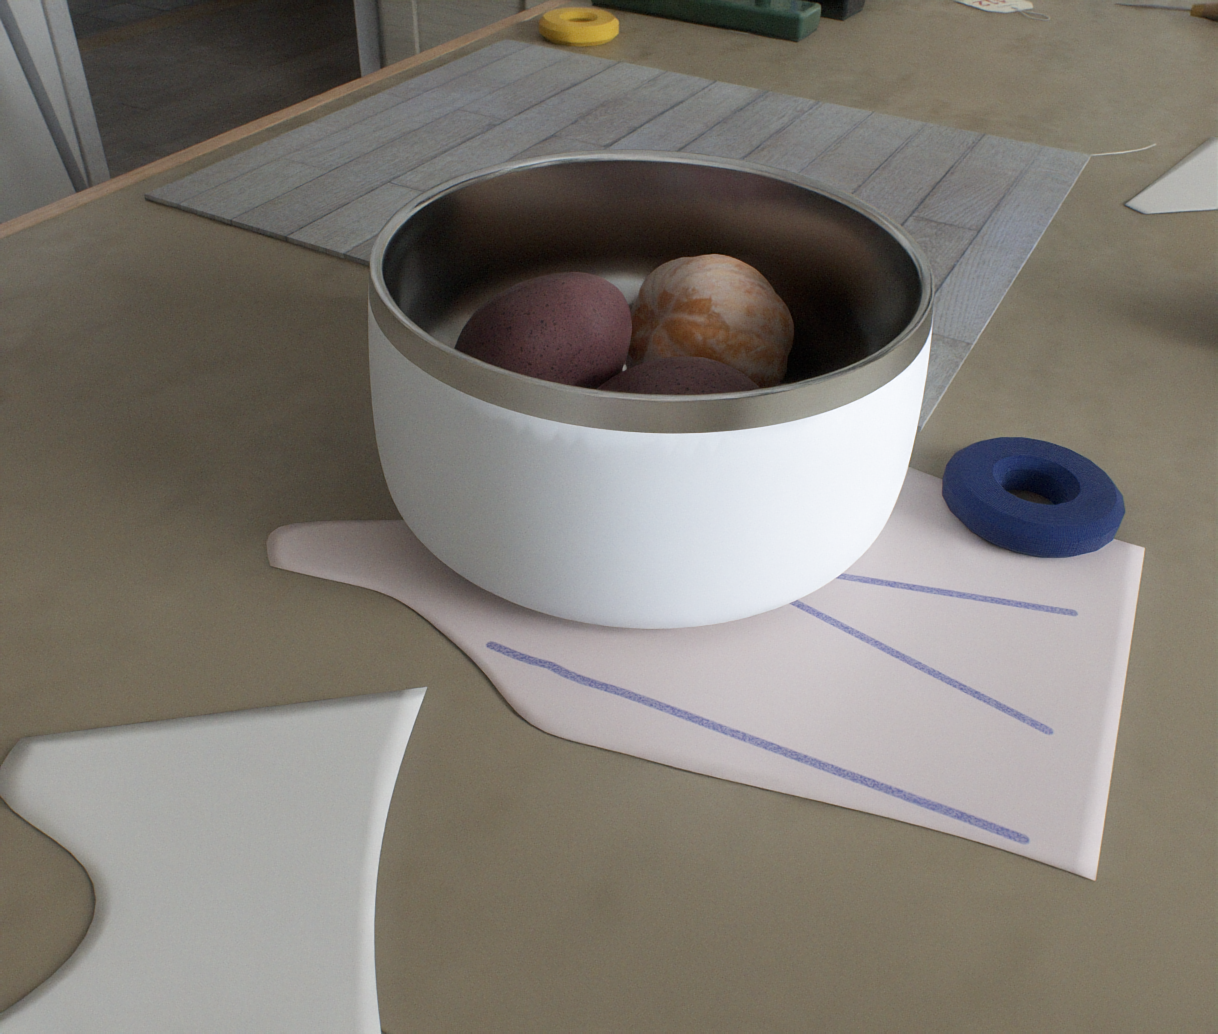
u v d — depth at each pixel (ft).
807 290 1.527
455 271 1.481
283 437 1.536
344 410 1.593
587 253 1.594
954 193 2.247
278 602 1.280
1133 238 2.130
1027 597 1.319
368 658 1.215
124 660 1.203
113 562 1.326
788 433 1.082
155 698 1.162
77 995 0.909
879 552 1.376
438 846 1.032
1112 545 1.400
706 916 0.984
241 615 1.262
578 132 2.455
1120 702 1.193
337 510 1.415
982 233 2.100
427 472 1.194
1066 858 1.038
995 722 1.166
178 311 1.803
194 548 1.350
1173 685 1.218
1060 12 3.408
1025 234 2.102
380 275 1.217
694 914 0.985
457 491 1.170
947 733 1.152
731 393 1.047
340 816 1.052
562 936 0.965
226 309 1.813
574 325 1.327
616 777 1.100
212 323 1.776
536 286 1.356
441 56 2.891
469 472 1.144
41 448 1.500
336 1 14.268
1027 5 3.446
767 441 1.078
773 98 2.671
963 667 1.227
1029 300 1.918
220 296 1.847
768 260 1.550
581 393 1.043
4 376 1.637
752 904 0.994
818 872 1.022
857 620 1.280
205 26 13.251
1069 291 1.949
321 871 1.005
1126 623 1.289
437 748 1.121
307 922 0.965
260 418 1.571
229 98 11.321
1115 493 1.401
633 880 1.010
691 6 3.164
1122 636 1.272
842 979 0.941
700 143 2.424
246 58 12.362
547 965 0.944
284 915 0.970
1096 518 1.360
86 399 1.596
